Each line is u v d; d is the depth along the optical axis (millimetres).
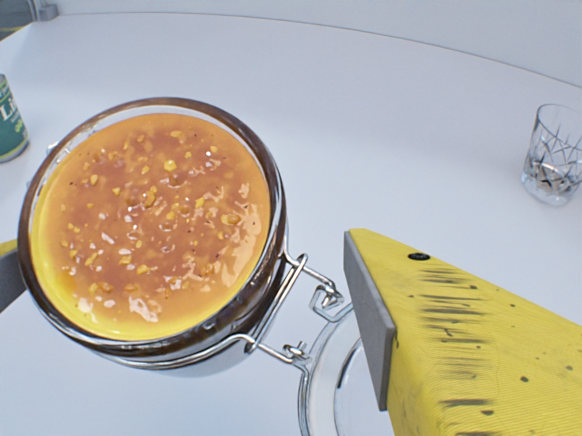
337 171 431
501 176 426
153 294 82
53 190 91
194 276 84
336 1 675
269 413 263
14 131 446
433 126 489
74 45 722
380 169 433
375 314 58
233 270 85
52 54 703
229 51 642
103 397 266
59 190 91
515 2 550
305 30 700
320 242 366
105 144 97
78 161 95
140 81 584
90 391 269
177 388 275
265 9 734
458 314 51
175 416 260
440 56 635
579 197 403
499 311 51
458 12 606
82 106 544
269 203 91
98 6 846
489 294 56
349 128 485
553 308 309
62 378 274
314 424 100
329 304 99
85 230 87
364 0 656
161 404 266
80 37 752
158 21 770
